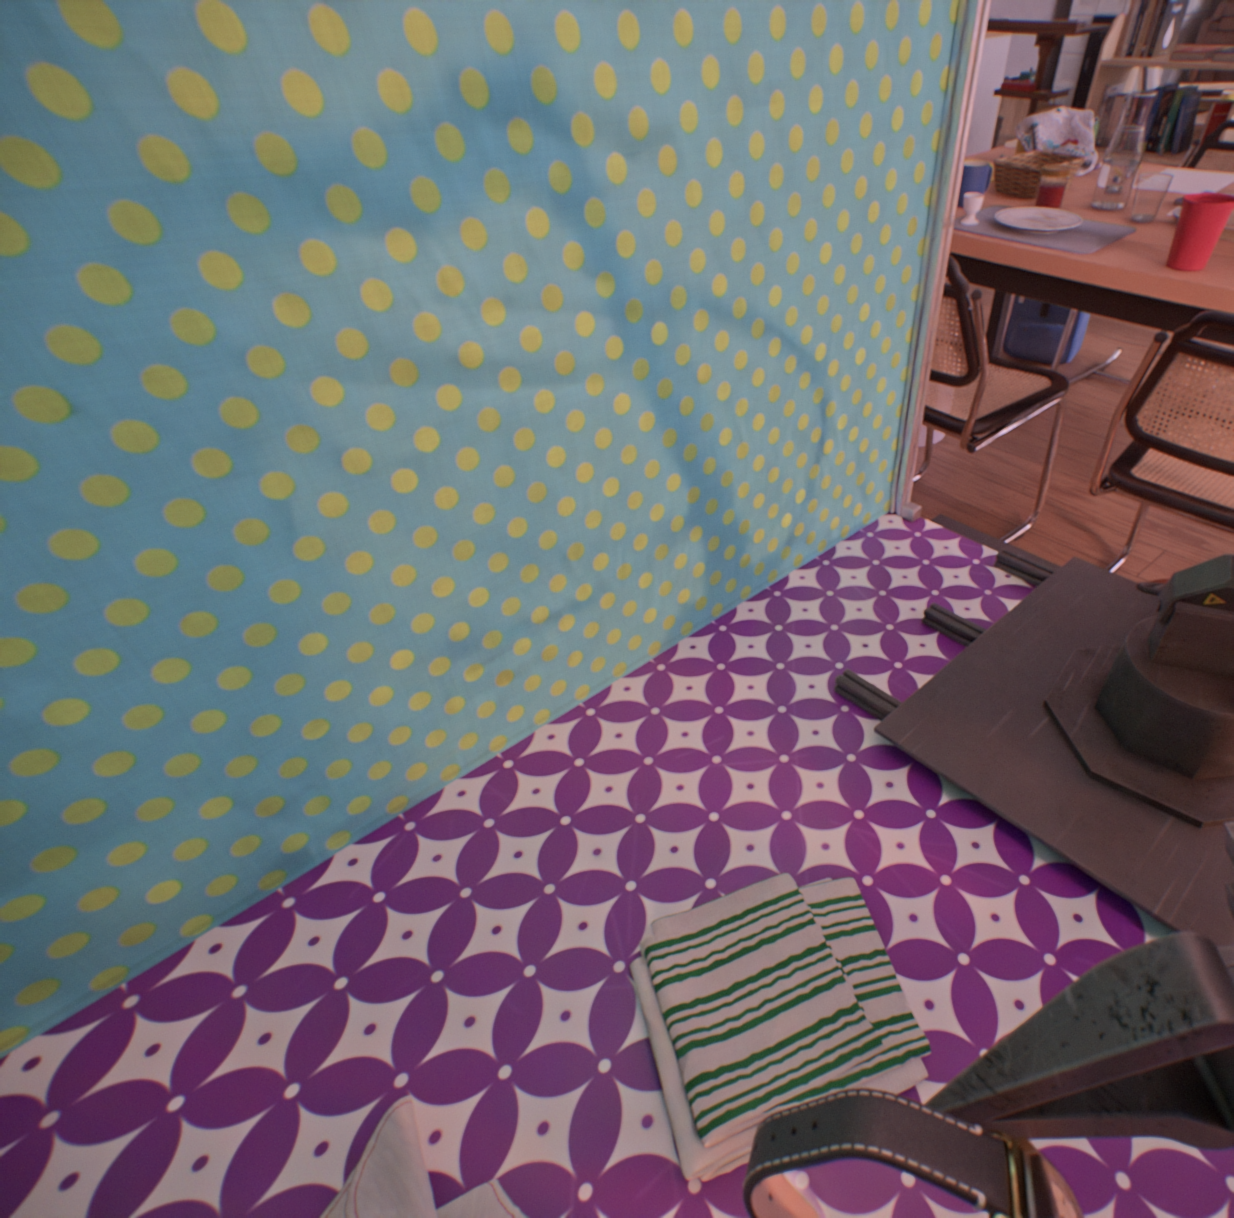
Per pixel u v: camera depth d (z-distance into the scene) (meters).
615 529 0.671
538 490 0.593
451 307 0.486
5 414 0.375
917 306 0.848
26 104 0.342
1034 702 0.718
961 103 0.725
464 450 0.534
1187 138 3.746
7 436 0.379
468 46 0.436
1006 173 2.214
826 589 0.889
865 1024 0.510
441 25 0.424
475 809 0.649
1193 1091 0.189
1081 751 0.662
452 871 0.606
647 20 0.500
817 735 0.716
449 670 0.612
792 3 0.571
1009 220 1.979
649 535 0.705
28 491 0.392
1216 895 0.574
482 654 0.628
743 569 0.839
